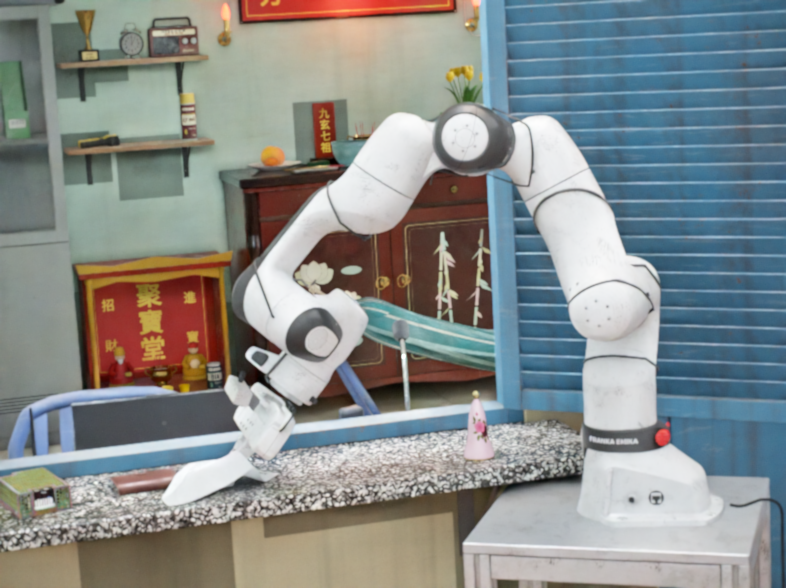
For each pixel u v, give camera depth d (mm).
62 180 6658
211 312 7314
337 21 7307
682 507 2470
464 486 2635
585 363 2527
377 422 2865
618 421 2473
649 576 2357
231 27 7181
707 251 2714
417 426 2881
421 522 2905
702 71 2655
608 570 2373
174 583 2796
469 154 2408
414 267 7061
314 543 2855
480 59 7515
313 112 7263
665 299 2753
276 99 7282
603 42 2715
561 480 2722
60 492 2579
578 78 2742
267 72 7253
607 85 2730
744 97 2640
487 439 2699
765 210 2659
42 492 2541
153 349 7265
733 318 2711
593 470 2506
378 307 5455
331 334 2548
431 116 7490
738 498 2571
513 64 2785
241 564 2824
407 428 2876
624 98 2718
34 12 6534
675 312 2745
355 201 2491
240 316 2600
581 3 2716
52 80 6591
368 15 7325
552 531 2459
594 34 2727
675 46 2673
